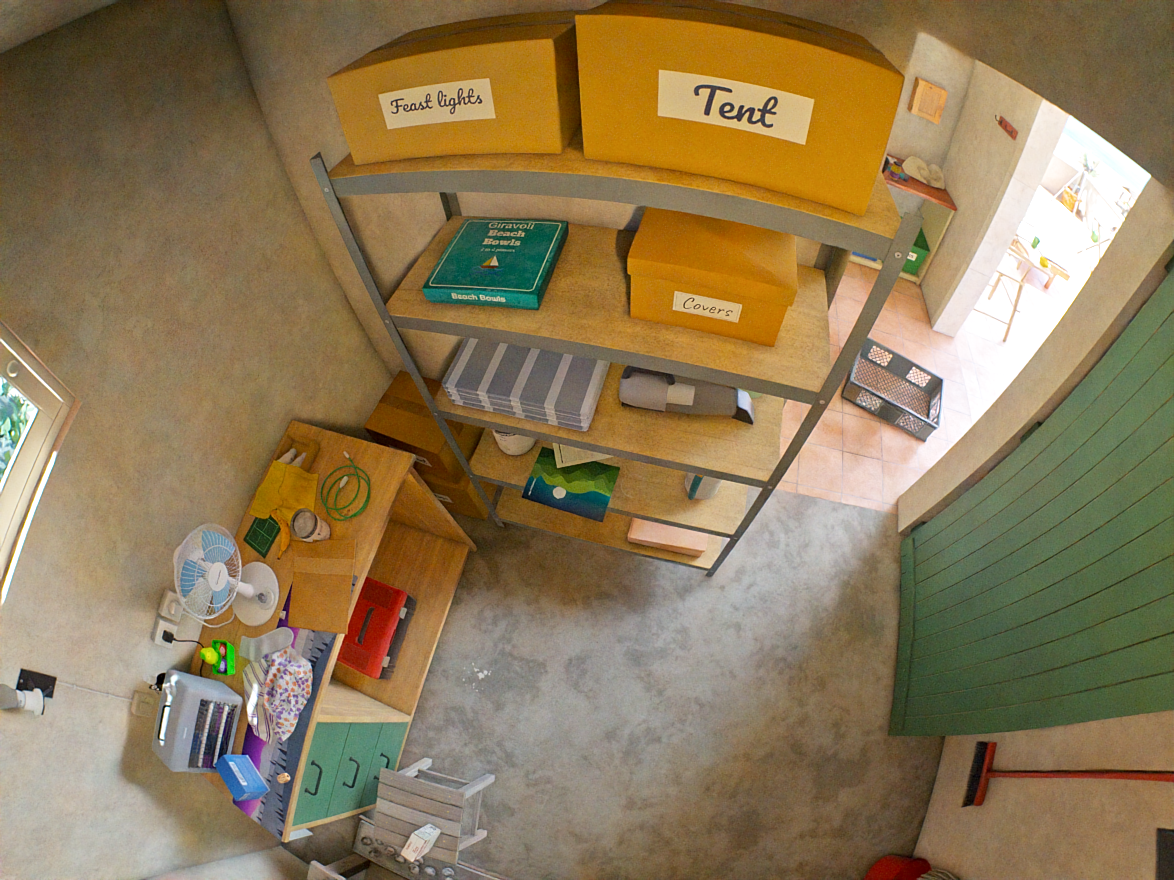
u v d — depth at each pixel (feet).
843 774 5.054
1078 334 2.873
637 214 3.581
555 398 4.117
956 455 5.464
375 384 6.575
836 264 3.381
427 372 6.560
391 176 2.232
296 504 4.305
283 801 2.824
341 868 3.311
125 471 2.664
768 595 6.568
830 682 5.817
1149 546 1.671
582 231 3.739
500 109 1.950
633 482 5.565
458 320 3.282
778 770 5.239
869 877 3.866
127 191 1.966
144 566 2.907
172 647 3.193
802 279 3.398
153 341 2.788
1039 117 3.878
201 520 3.708
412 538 6.869
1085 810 1.661
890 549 6.745
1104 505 2.364
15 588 1.357
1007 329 8.680
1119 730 1.773
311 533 3.927
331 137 3.338
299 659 3.582
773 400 4.410
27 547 1.522
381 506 4.375
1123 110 1.006
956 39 1.425
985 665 3.665
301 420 5.148
